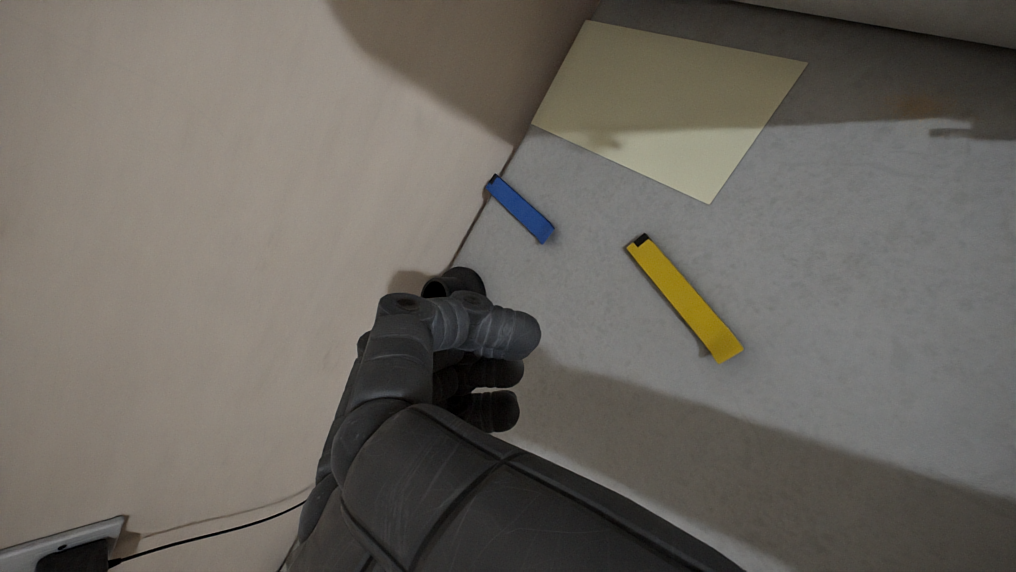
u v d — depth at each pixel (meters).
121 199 0.260
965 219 0.210
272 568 0.678
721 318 0.278
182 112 0.254
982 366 0.201
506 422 0.134
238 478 0.490
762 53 0.282
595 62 0.369
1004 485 0.192
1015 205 0.200
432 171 0.406
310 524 0.062
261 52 0.262
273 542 0.631
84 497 0.370
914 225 0.222
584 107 0.371
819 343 0.243
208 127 0.267
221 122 0.270
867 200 0.236
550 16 0.387
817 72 0.260
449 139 0.396
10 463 0.311
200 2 0.230
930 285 0.216
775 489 0.248
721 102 0.295
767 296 0.262
